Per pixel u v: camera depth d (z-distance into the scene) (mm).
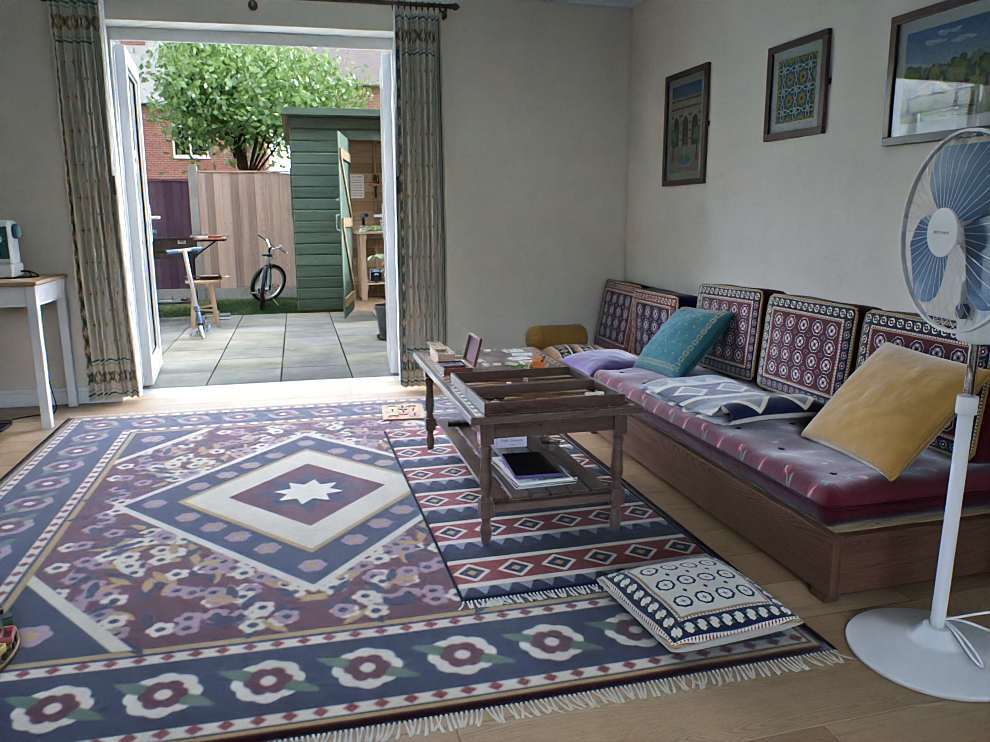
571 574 2188
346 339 6511
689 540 2415
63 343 4141
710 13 3770
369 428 3737
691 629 1763
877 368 2310
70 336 4164
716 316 3349
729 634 1785
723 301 3423
